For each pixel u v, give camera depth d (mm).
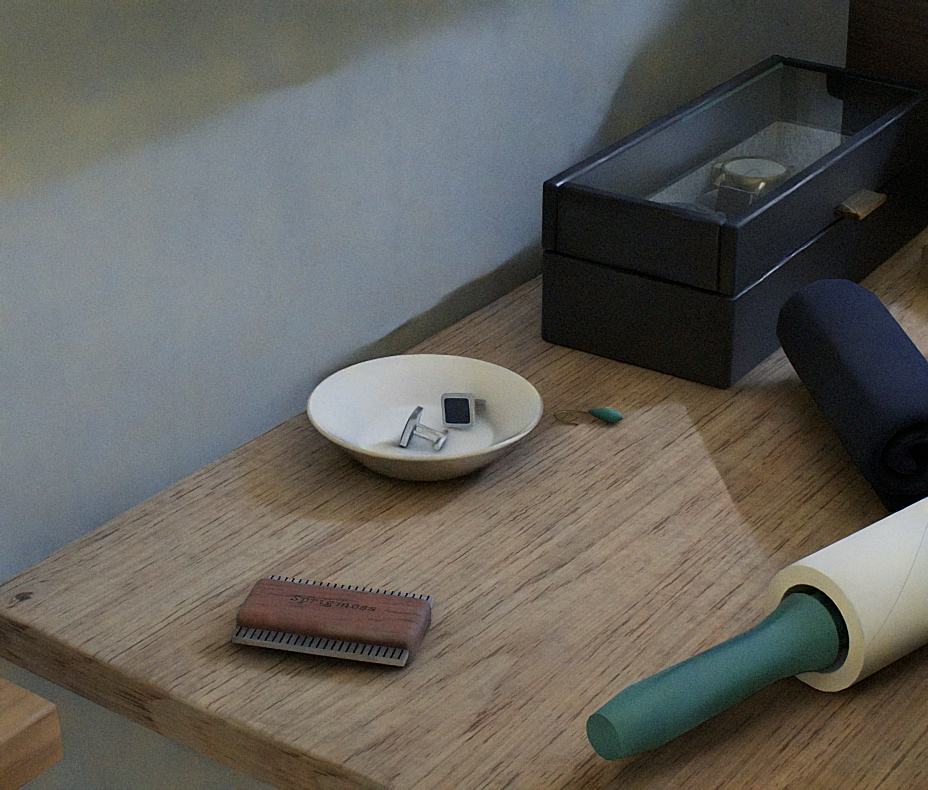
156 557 904
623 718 736
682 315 1050
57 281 891
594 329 1084
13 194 857
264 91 974
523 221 1188
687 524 930
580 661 831
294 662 830
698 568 896
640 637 847
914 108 1188
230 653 836
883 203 1179
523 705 803
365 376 1020
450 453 975
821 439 1004
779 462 983
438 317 1140
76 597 873
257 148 980
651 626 854
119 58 889
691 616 861
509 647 840
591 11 1194
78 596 874
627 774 762
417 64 1068
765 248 1050
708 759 770
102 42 878
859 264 1168
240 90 959
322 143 1019
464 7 1090
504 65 1134
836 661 815
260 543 915
